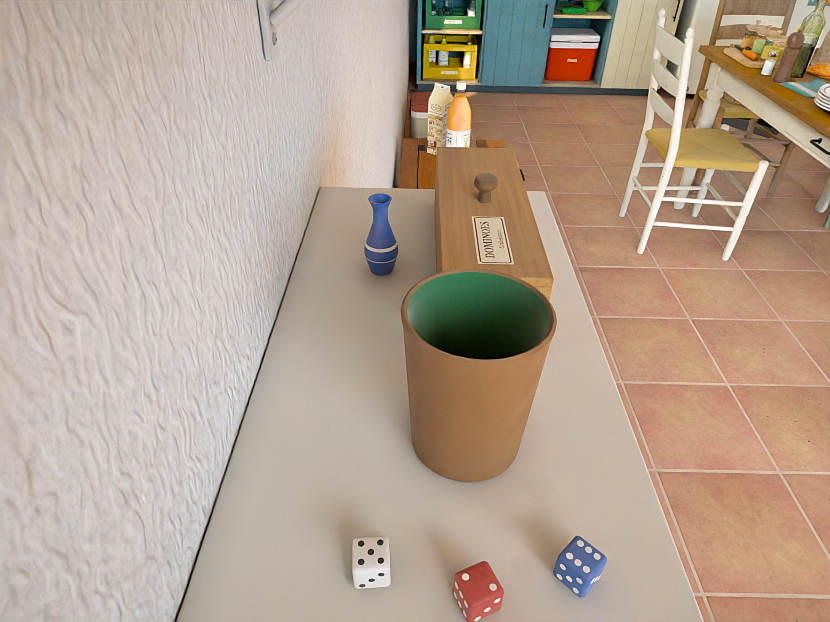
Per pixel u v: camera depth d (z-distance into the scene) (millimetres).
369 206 525
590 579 236
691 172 2828
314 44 521
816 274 2497
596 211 2926
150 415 212
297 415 324
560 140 3692
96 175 173
